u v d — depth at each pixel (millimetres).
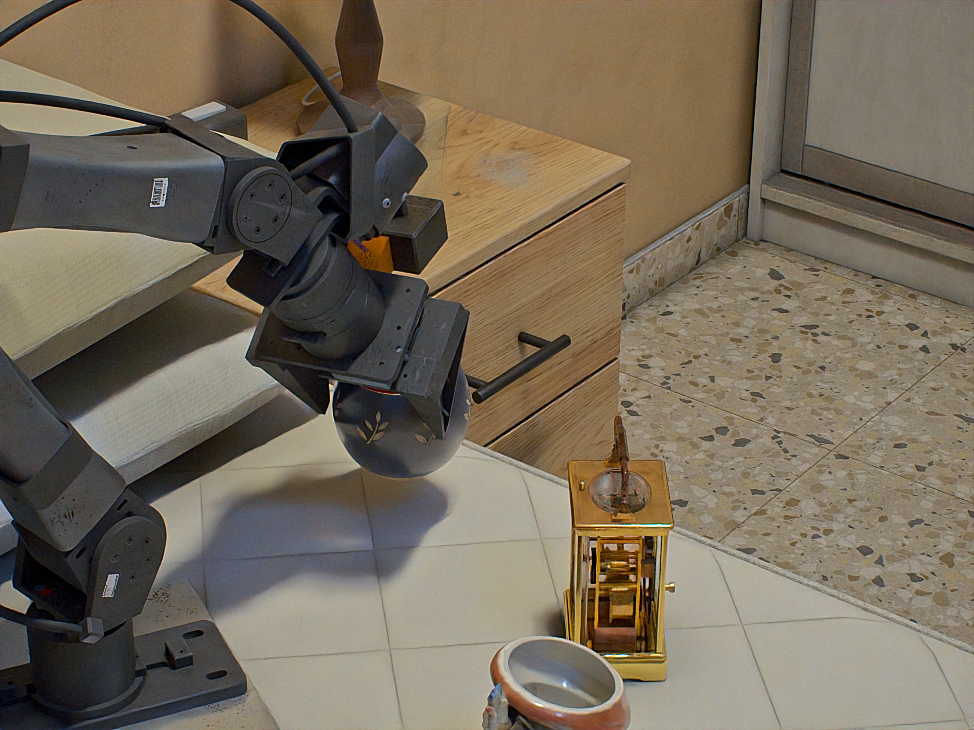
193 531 1698
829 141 3301
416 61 2670
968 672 1563
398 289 1574
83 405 1653
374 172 1490
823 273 3303
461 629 1599
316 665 1564
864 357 3100
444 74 2720
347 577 1651
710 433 2934
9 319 1531
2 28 2159
